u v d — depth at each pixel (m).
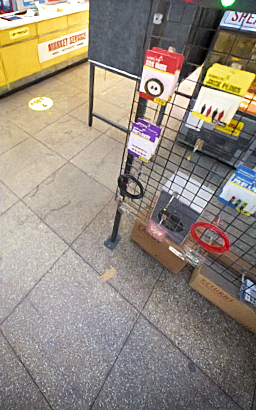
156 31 0.693
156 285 1.461
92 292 1.424
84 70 3.959
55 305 1.368
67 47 3.664
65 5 3.648
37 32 3.092
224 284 1.470
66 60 3.782
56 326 1.292
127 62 1.916
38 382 1.125
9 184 2.049
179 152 2.419
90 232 1.722
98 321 1.314
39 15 3.086
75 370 1.160
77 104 3.107
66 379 1.135
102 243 1.660
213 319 1.333
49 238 1.680
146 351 1.221
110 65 2.041
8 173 2.147
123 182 1.176
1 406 1.064
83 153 2.376
